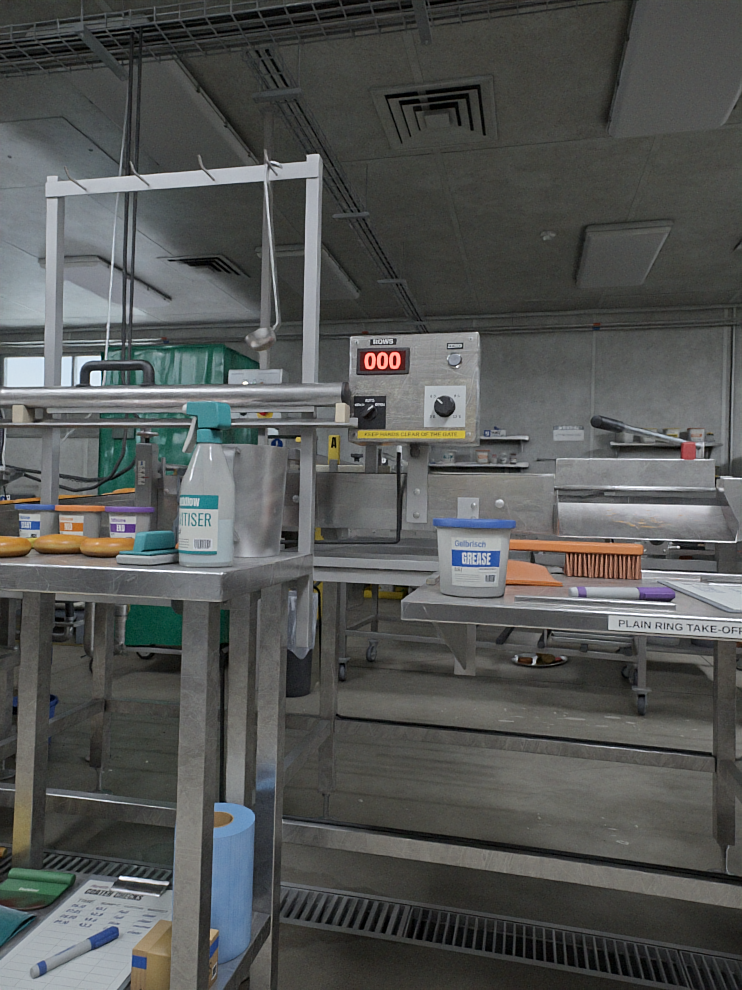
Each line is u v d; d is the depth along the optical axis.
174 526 1.402
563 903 1.743
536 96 3.483
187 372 3.654
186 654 0.973
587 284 6.080
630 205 4.698
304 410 1.290
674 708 3.459
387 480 1.387
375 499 1.392
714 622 0.769
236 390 1.302
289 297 6.951
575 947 1.578
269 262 3.648
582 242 5.357
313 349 1.324
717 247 5.423
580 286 6.140
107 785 2.384
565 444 7.217
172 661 4.187
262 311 3.644
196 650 0.970
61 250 1.465
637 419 7.067
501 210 4.806
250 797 1.479
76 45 2.762
